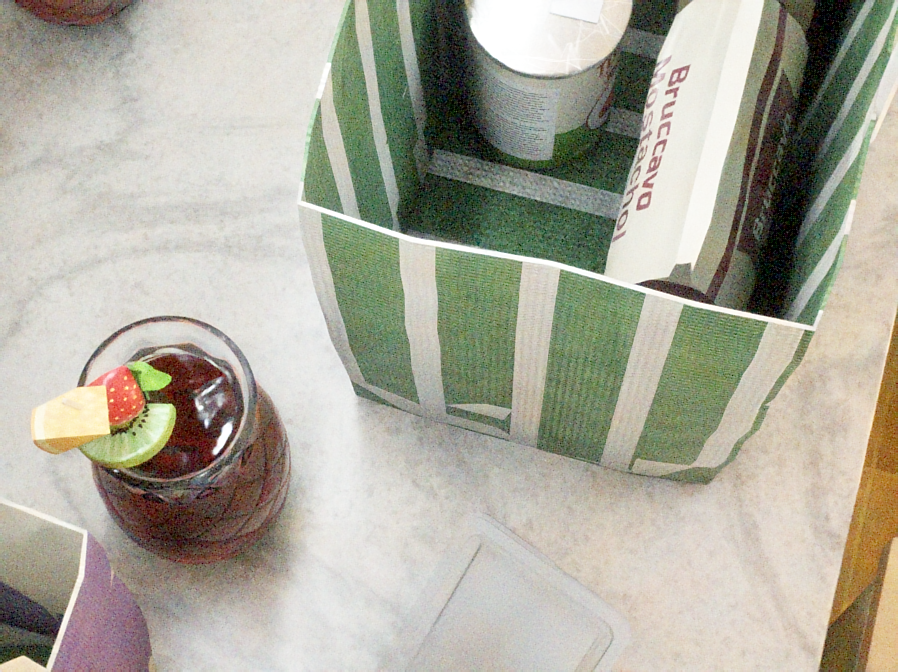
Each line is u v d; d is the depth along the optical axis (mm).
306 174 734
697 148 799
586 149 1000
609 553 949
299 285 992
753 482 960
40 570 807
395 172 938
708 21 831
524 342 798
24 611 894
